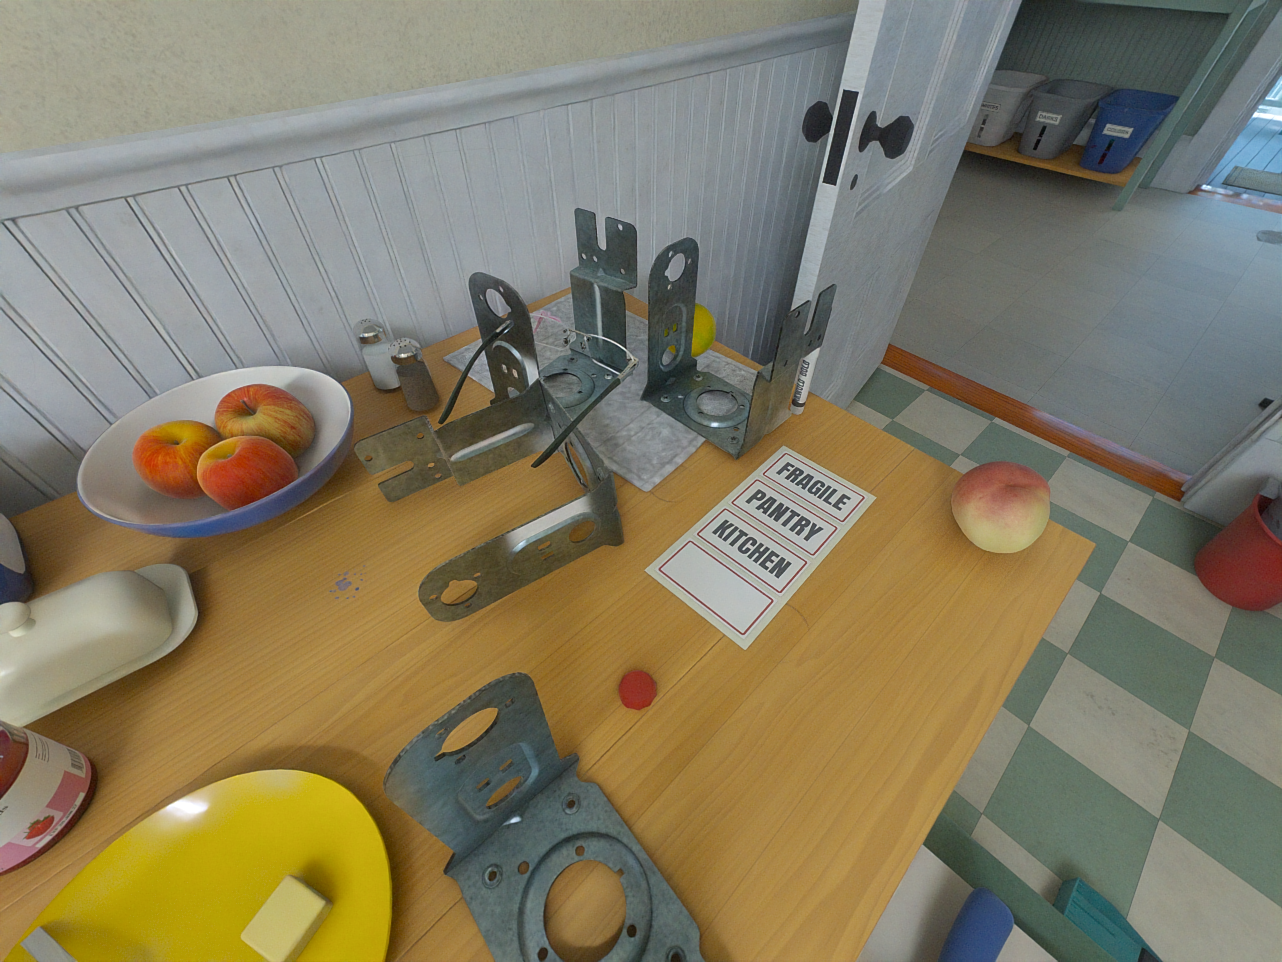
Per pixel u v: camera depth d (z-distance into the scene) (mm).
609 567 512
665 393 680
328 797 367
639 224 943
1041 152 3198
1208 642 1293
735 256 1186
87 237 498
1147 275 2528
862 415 1832
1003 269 2559
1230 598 1350
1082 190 3239
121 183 490
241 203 557
